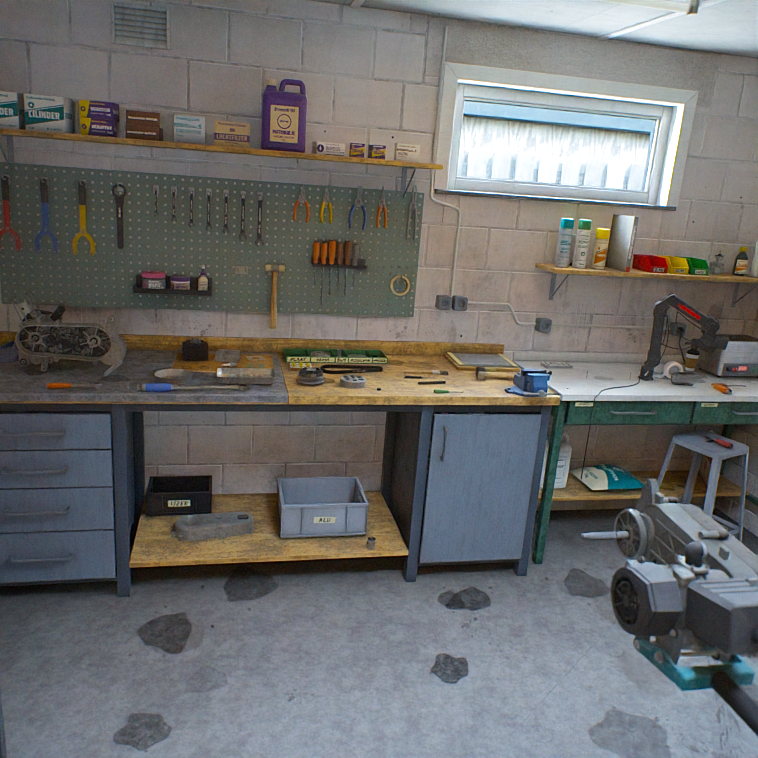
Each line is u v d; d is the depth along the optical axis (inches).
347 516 127.45
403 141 130.23
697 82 138.69
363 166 130.03
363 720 94.44
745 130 143.69
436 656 108.19
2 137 116.67
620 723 97.42
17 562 108.99
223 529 125.18
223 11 118.23
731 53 136.81
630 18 115.94
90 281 125.07
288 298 133.23
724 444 133.30
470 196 135.78
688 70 137.62
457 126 133.80
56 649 103.43
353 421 144.08
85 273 124.52
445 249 137.76
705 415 134.21
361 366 128.61
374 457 147.60
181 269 127.70
